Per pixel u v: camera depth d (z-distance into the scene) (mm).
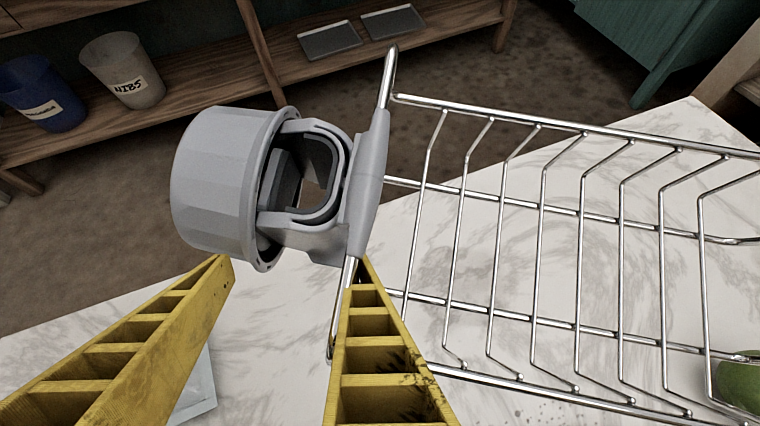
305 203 1584
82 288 1448
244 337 429
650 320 405
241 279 469
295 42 1859
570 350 395
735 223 459
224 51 1864
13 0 1121
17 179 1617
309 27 1921
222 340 429
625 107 1740
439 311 428
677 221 466
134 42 1595
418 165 1649
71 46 1738
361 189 94
